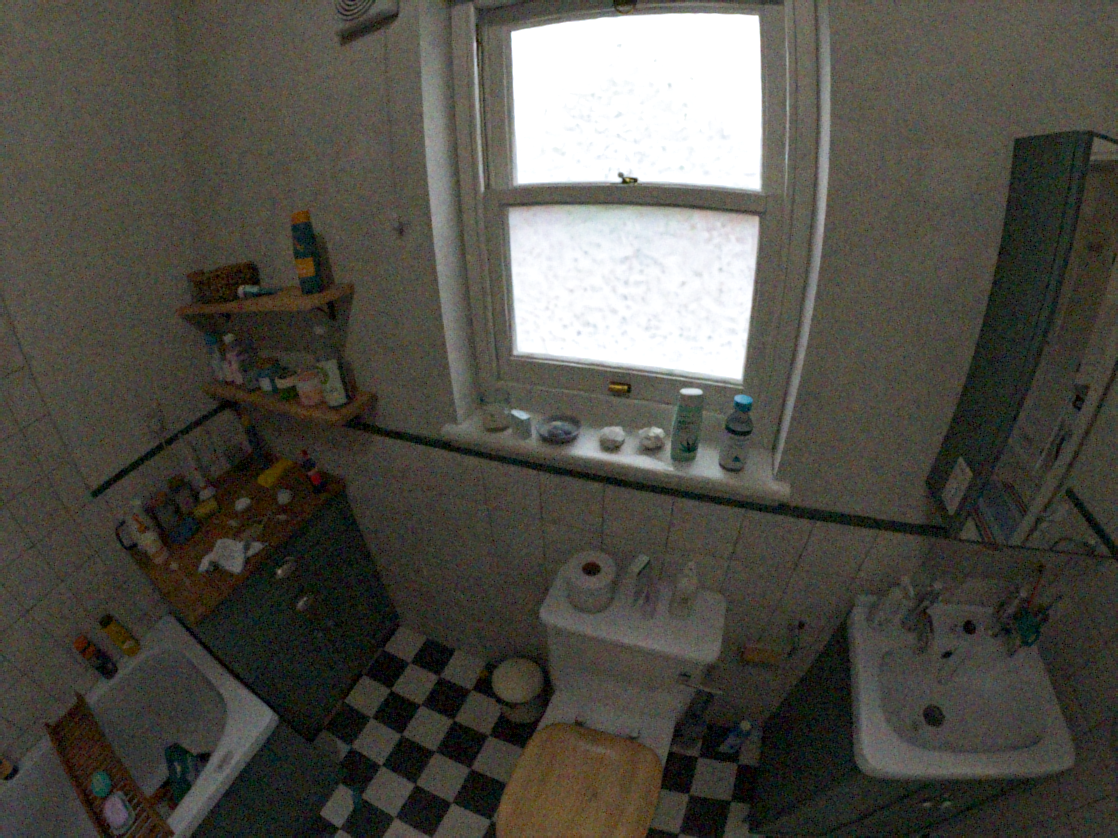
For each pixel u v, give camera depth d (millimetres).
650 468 850
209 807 604
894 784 526
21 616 579
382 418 1108
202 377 1217
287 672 1115
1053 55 244
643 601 902
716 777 1134
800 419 713
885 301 560
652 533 954
